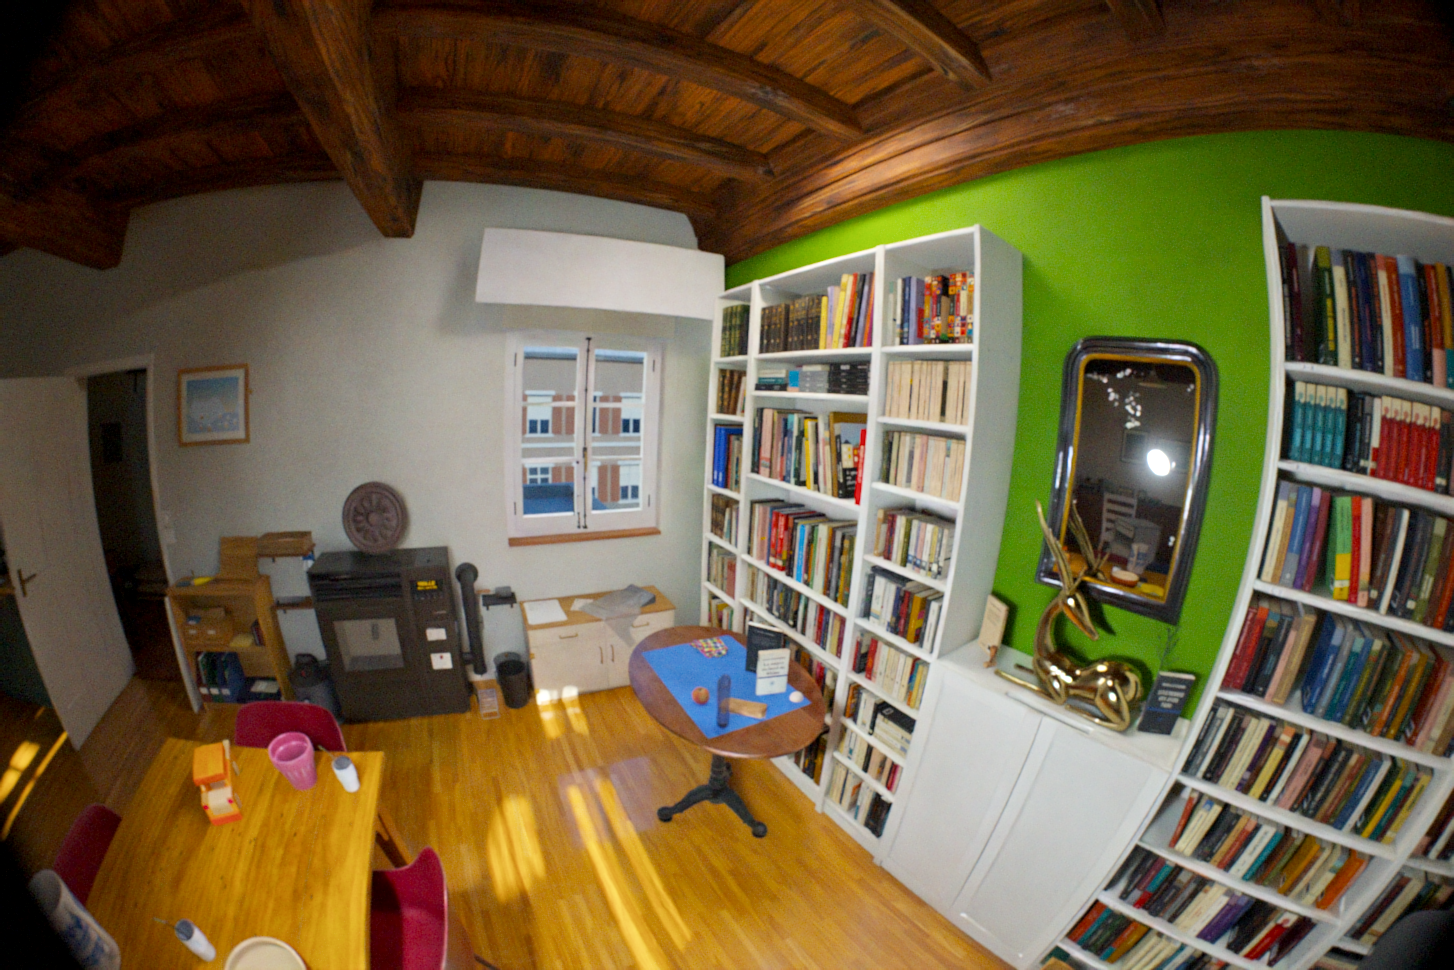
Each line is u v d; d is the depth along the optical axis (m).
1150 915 0.609
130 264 0.866
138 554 1.911
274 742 0.723
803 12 1.014
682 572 3.281
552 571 2.777
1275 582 0.573
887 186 1.641
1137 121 0.799
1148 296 0.973
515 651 2.700
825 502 2.202
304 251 1.642
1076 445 1.181
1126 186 0.953
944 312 1.339
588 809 1.739
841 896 1.362
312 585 1.666
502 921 1.054
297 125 0.962
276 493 1.770
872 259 1.596
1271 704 0.526
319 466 1.914
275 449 1.742
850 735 1.717
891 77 1.307
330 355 1.863
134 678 1.069
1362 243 0.353
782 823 1.774
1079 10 0.699
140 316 1.011
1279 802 0.438
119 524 1.733
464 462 2.396
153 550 2.028
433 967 0.566
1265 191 0.590
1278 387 0.550
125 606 1.222
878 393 1.553
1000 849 1.054
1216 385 0.820
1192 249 0.829
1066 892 0.831
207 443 1.451
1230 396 0.803
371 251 1.877
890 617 1.552
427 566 2.005
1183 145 0.758
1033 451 1.345
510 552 2.616
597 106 1.571
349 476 2.025
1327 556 0.515
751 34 1.143
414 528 2.277
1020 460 1.387
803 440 1.937
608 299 2.394
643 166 2.192
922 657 1.409
